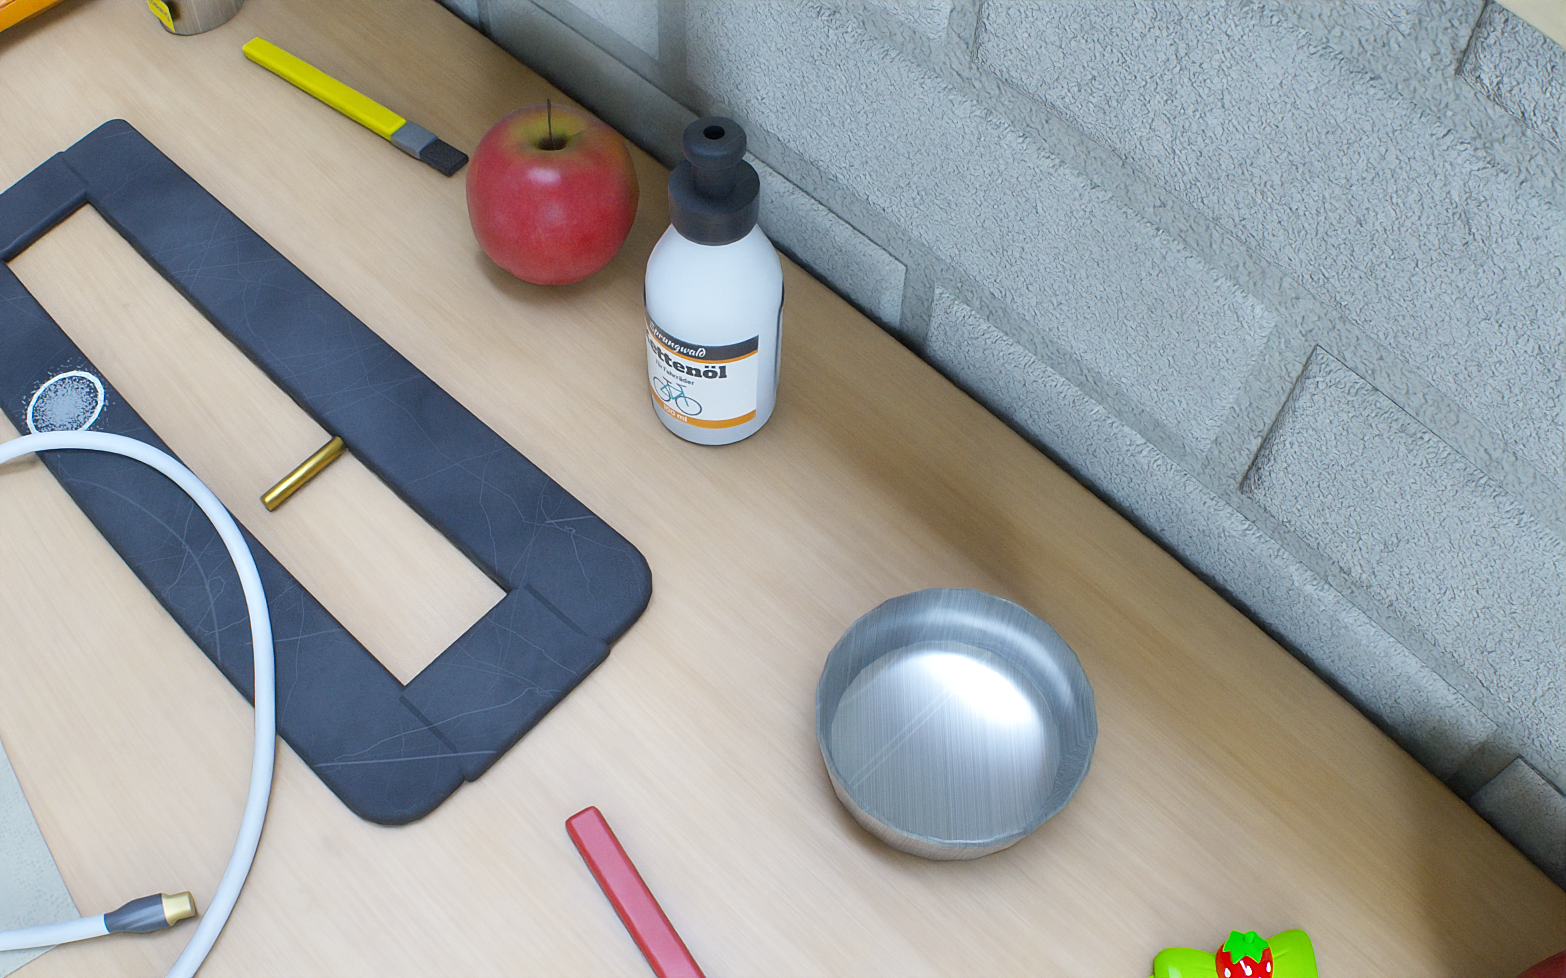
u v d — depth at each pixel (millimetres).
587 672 403
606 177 452
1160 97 334
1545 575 323
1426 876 376
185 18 563
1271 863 379
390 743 385
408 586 421
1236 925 369
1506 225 276
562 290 490
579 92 552
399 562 426
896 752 395
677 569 428
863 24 406
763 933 366
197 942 348
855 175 453
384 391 454
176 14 561
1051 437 460
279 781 383
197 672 401
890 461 454
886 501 445
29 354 459
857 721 400
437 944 360
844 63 420
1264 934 367
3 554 420
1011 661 408
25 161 527
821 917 369
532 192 444
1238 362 373
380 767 380
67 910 355
